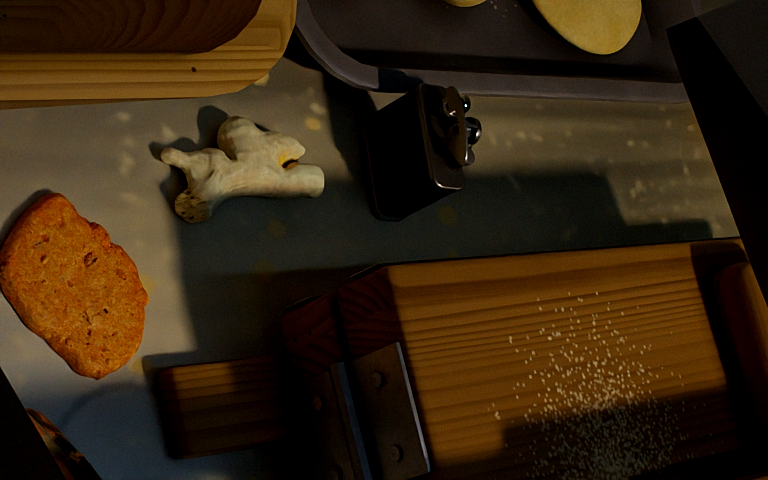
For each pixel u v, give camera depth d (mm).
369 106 680
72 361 548
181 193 594
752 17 82
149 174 597
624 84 755
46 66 455
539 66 755
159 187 598
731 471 627
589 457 580
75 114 586
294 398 590
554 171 741
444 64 714
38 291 545
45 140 574
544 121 748
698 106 86
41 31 559
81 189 577
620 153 775
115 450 551
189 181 600
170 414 563
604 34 770
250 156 609
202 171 600
